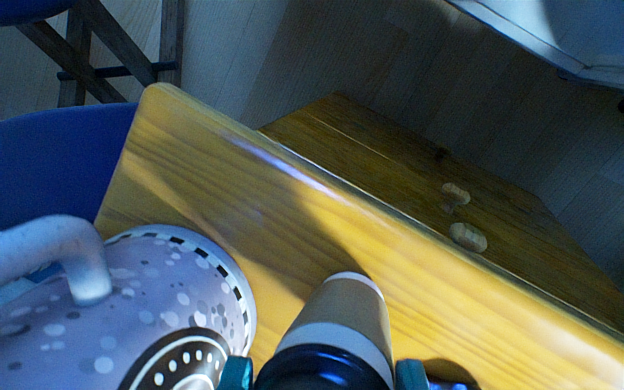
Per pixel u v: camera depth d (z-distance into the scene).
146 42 1.068
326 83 1.008
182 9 0.882
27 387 0.180
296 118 0.589
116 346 0.210
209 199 0.300
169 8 0.870
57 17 1.096
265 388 0.201
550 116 0.937
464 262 0.280
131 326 0.221
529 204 0.817
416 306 0.291
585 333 0.276
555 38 0.765
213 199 0.300
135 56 0.796
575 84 0.875
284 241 0.298
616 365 0.275
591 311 0.466
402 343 0.301
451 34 0.930
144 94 0.291
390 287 0.291
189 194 0.302
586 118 0.927
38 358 0.191
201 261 0.285
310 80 1.013
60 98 0.875
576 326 0.277
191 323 0.248
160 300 0.243
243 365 0.206
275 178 0.286
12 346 0.194
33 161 0.770
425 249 0.280
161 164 0.300
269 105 1.049
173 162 0.298
